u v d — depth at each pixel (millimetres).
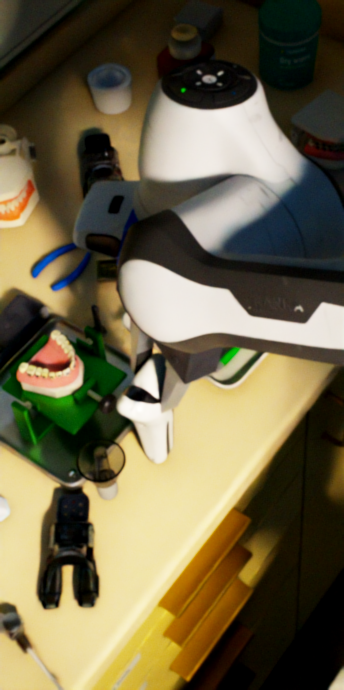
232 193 760
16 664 1055
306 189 772
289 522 1491
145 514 1139
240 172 783
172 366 979
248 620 1553
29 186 1404
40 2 1405
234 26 1604
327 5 1546
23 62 1510
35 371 1153
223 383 1227
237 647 1484
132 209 874
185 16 1579
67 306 1312
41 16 1418
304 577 1724
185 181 805
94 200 909
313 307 648
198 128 771
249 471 1167
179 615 1173
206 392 1225
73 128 1498
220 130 770
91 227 888
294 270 658
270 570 1526
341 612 2005
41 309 1285
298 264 664
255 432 1190
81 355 1203
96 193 915
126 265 745
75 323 1296
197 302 713
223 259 699
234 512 1239
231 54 1568
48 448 1191
